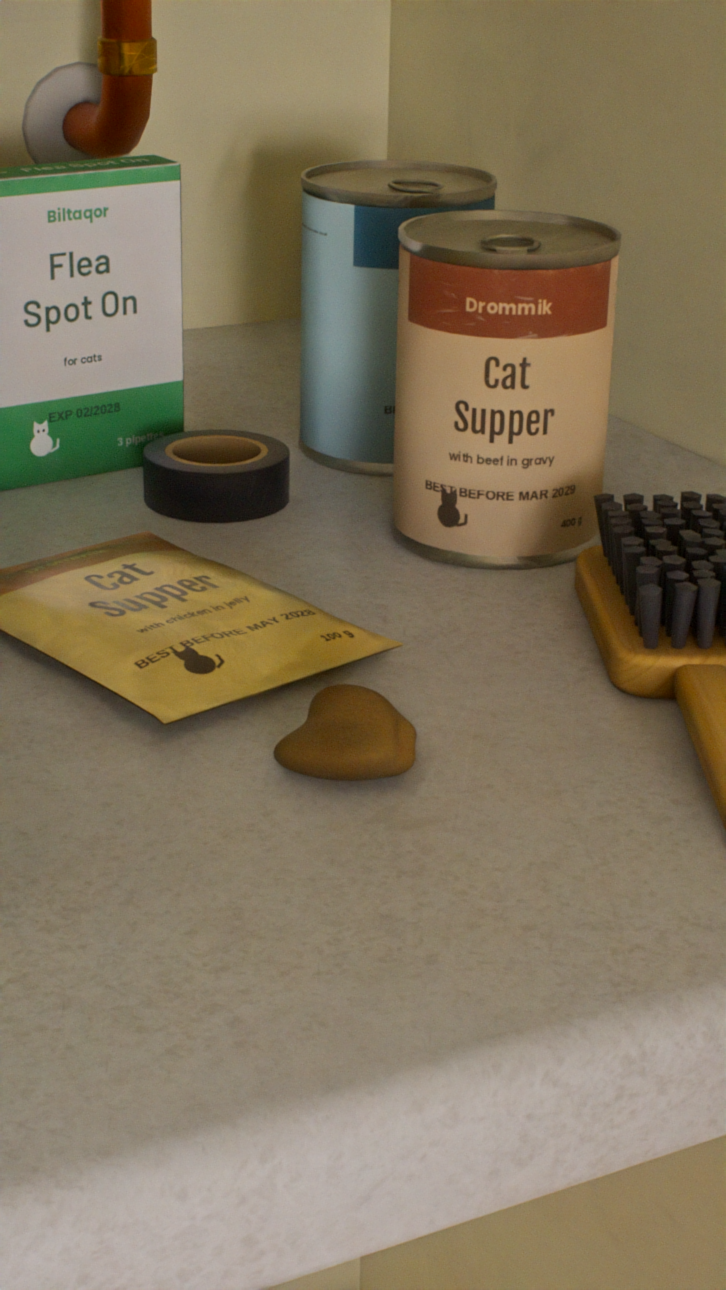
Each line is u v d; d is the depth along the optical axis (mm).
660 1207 947
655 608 592
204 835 519
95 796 538
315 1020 443
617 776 555
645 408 853
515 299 663
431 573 695
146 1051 431
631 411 863
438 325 675
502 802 539
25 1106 412
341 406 786
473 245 683
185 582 644
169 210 764
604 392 698
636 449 829
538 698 601
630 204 839
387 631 646
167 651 597
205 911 484
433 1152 425
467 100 938
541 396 677
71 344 760
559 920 484
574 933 479
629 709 595
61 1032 437
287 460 749
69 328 757
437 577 691
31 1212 386
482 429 681
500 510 690
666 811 537
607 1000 452
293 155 989
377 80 996
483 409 678
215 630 612
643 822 531
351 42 983
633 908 490
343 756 536
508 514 691
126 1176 395
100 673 593
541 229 710
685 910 489
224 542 719
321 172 801
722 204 786
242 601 632
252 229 993
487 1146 432
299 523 739
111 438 783
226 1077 423
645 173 827
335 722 548
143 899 489
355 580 687
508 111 909
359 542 721
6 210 728
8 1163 395
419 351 685
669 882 502
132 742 568
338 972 461
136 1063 427
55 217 739
